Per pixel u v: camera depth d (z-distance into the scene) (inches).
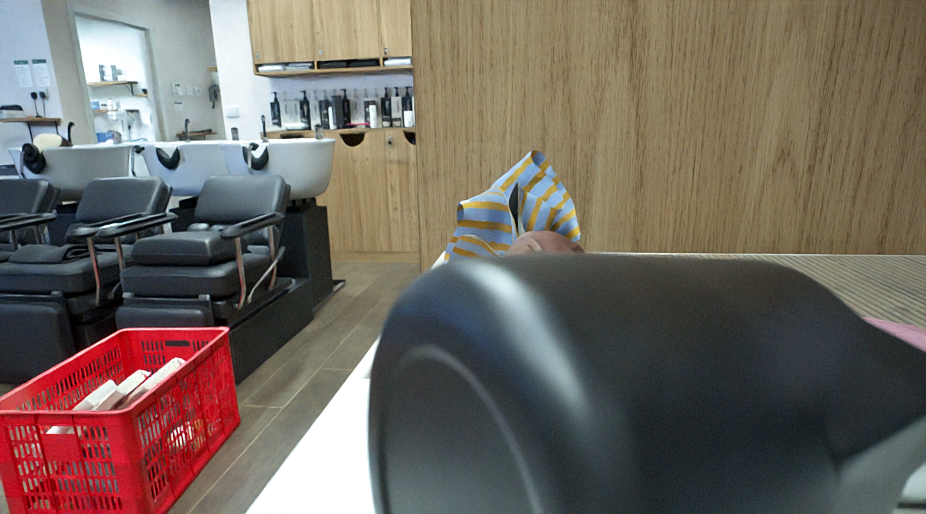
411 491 4.54
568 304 3.26
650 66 19.38
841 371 4.31
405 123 165.35
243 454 73.50
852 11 18.00
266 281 102.12
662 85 19.48
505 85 20.34
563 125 20.36
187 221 138.65
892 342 4.87
